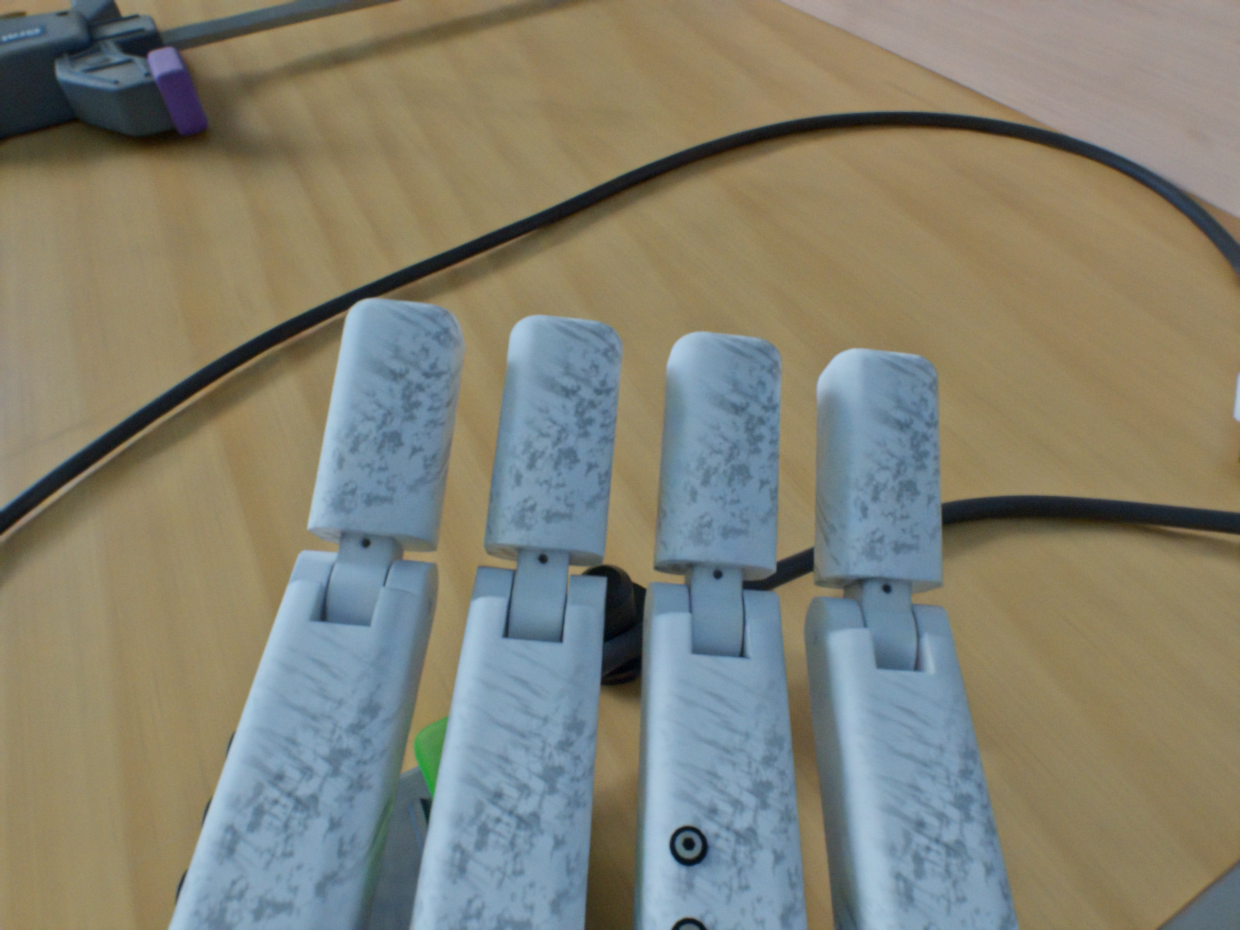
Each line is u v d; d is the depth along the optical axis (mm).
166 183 295
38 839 137
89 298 247
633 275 240
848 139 290
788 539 172
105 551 179
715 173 278
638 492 183
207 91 352
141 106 301
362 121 321
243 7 427
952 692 88
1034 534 170
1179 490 176
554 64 349
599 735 145
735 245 248
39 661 161
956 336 214
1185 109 247
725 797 78
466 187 280
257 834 71
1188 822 129
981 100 307
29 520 187
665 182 275
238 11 423
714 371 99
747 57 344
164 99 301
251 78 359
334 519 91
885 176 271
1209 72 236
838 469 99
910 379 101
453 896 70
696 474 96
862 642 90
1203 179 250
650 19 380
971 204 257
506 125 311
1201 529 163
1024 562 165
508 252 251
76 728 150
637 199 269
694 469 96
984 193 262
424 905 70
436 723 119
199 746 147
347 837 73
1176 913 106
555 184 278
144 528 183
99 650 162
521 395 97
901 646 93
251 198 284
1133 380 200
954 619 157
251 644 161
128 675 158
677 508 95
